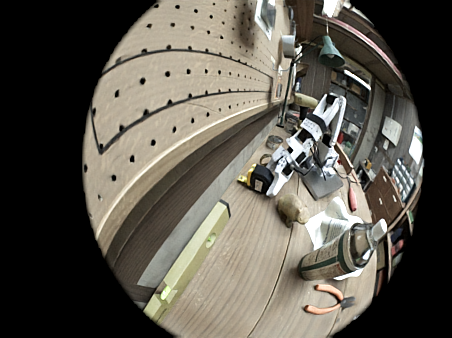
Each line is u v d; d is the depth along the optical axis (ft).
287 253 0.540
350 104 8.152
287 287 0.352
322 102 0.687
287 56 0.966
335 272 0.178
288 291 0.328
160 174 0.223
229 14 0.173
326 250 0.293
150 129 0.173
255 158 1.339
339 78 7.525
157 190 0.307
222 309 0.219
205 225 0.506
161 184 0.327
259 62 0.608
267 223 0.719
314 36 2.190
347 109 8.748
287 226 0.682
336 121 0.687
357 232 0.179
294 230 0.670
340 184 0.972
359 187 0.985
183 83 0.221
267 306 0.258
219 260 0.482
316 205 0.836
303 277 0.363
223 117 0.479
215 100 0.388
